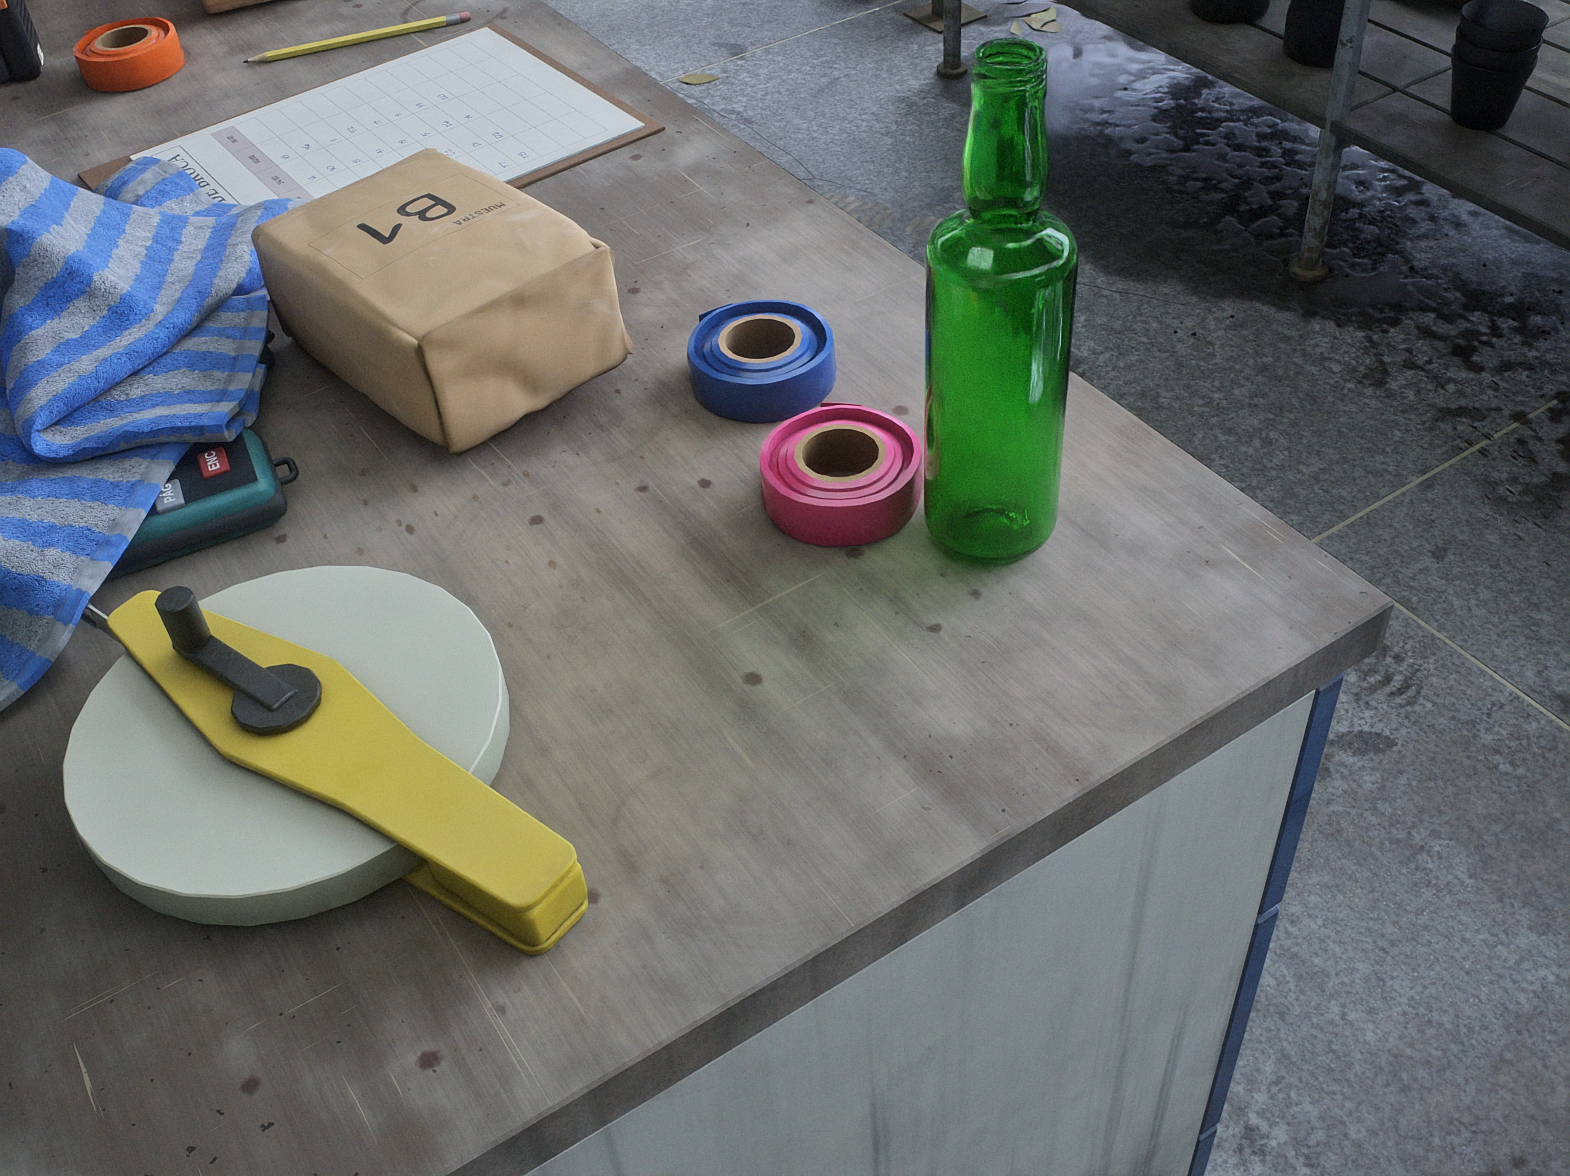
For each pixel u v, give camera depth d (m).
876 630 0.665
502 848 0.554
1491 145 2.100
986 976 0.643
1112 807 0.617
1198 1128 0.936
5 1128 0.520
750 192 0.942
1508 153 2.082
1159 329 2.282
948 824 0.588
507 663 0.666
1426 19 2.394
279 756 0.593
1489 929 1.514
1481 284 2.315
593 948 0.559
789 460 0.713
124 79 1.103
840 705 0.636
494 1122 0.511
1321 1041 1.441
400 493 0.754
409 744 0.593
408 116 1.039
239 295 0.853
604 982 0.548
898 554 0.699
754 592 0.687
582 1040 0.532
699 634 0.671
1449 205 2.481
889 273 0.867
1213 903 0.739
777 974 0.547
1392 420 2.095
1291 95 2.236
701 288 0.868
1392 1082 1.405
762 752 0.620
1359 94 2.227
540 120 1.021
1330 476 2.020
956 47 2.880
